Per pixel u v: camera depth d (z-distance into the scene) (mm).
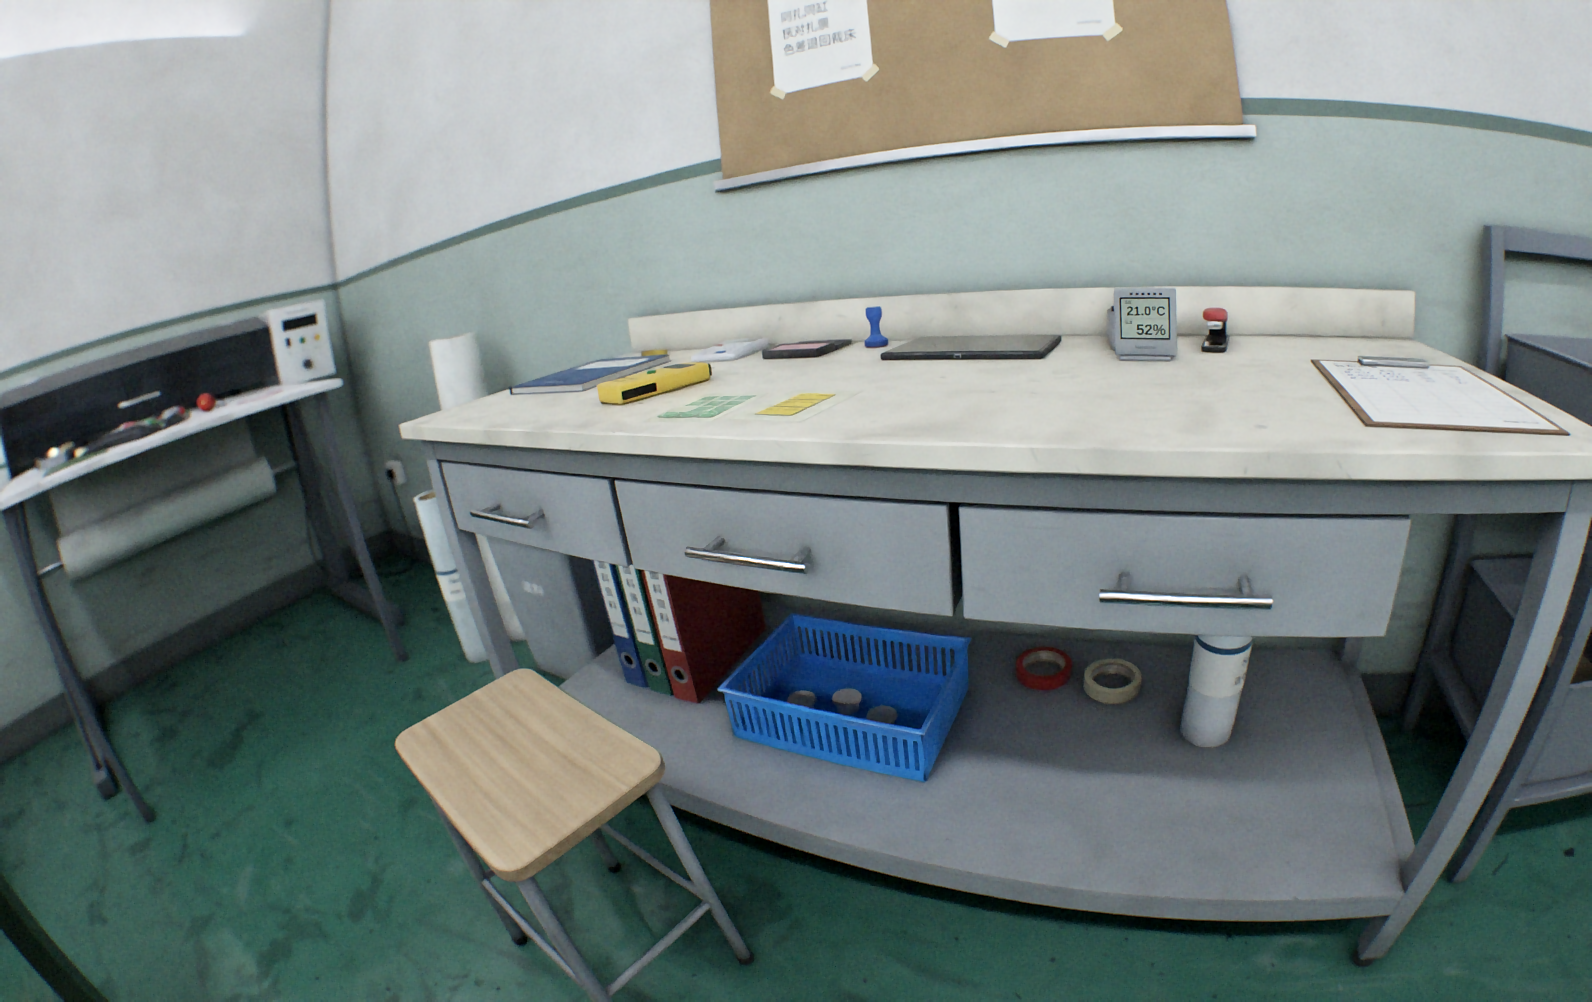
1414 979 477
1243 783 781
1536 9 588
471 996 622
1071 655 1181
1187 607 537
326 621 1766
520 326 1653
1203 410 576
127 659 1139
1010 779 890
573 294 1542
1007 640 1261
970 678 1154
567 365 1613
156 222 1285
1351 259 894
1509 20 627
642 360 1194
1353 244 886
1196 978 634
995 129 1060
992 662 1195
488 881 705
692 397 859
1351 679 944
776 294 1321
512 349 1690
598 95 1361
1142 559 543
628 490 757
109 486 1124
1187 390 655
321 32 1781
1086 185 1041
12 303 728
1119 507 538
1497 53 662
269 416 1832
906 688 1141
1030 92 1019
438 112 1602
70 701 658
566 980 694
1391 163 819
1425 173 795
